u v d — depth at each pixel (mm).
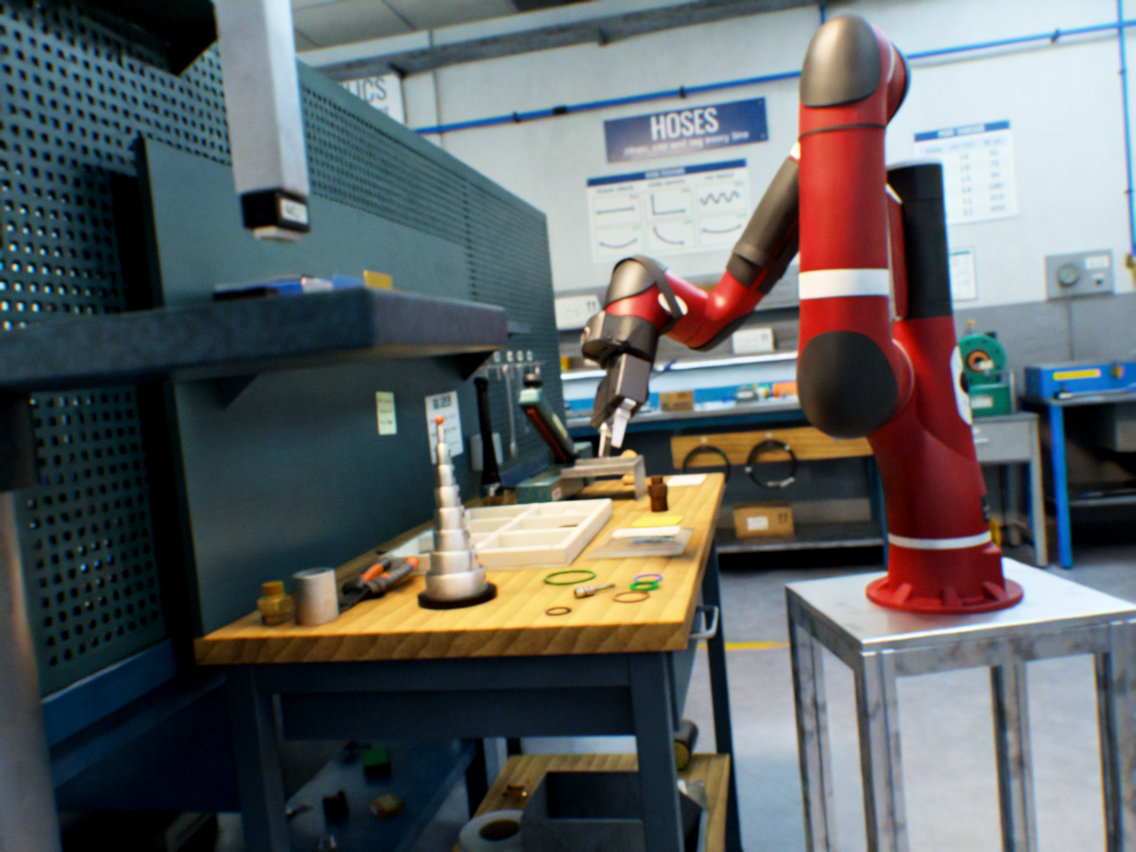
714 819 1851
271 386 1317
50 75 1020
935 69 4863
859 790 2431
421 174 2167
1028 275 4851
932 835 2181
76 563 999
